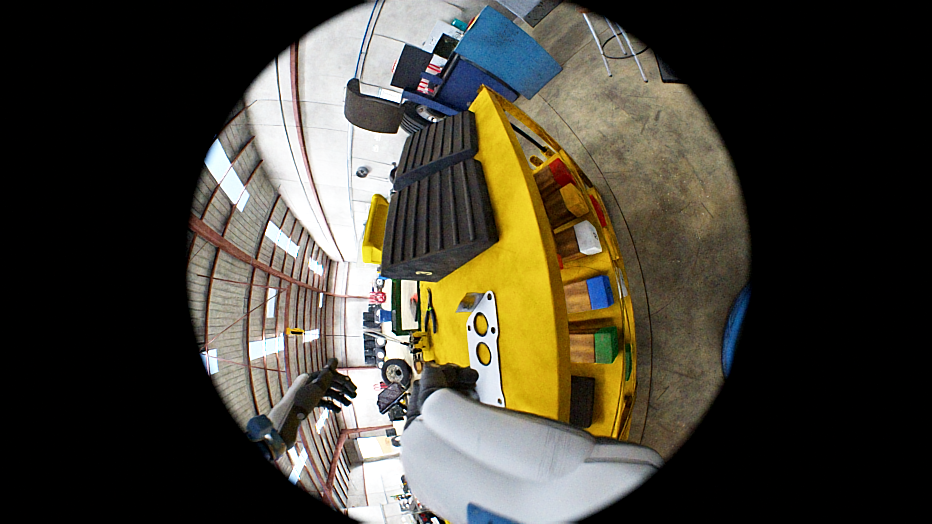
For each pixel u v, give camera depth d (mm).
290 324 7770
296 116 2634
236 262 3181
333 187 6787
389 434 11009
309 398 148
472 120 345
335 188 6899
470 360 267
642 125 492
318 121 3336
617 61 422
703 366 220
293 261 8590
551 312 158
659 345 455
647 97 387
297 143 3714
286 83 1481
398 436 4567
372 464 10072
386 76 2754
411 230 297
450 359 336
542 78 1023
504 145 246
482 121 320
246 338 3312
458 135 335
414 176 385
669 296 461
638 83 389
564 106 963
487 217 248
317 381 185
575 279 504
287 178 5046
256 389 2864
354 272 18770
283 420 86
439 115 1792
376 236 1954
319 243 12561
